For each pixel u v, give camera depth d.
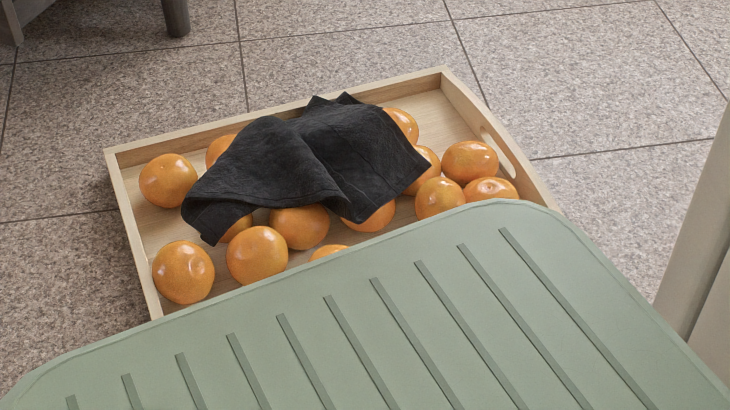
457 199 0.954
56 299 0.949
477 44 1.267
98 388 0.371
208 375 0.375
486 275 0.411
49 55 1.254
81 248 1.000
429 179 0.975
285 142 0.982
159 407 0.364
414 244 0.426
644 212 1.033
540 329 0.390
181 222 1.014
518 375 0.374
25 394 0.369
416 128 1.066
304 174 0.957
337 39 1.277
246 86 1.203
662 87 1.195
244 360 0.379
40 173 1.086
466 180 1.011
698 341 0.706
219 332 0.390
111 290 0.957
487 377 0.373
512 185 0.990
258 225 1.010
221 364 0.379
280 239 0.931
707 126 1.139
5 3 1.015
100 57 1.250
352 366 0.377
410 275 0.412
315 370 0.376
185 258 0.898
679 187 1.062
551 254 0.421
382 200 0.966
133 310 0.938
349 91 1.135
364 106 1.027
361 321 0.394
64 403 0.366
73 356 0.382
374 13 1.323
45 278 0.969
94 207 1.045
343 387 0.370
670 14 1.315
